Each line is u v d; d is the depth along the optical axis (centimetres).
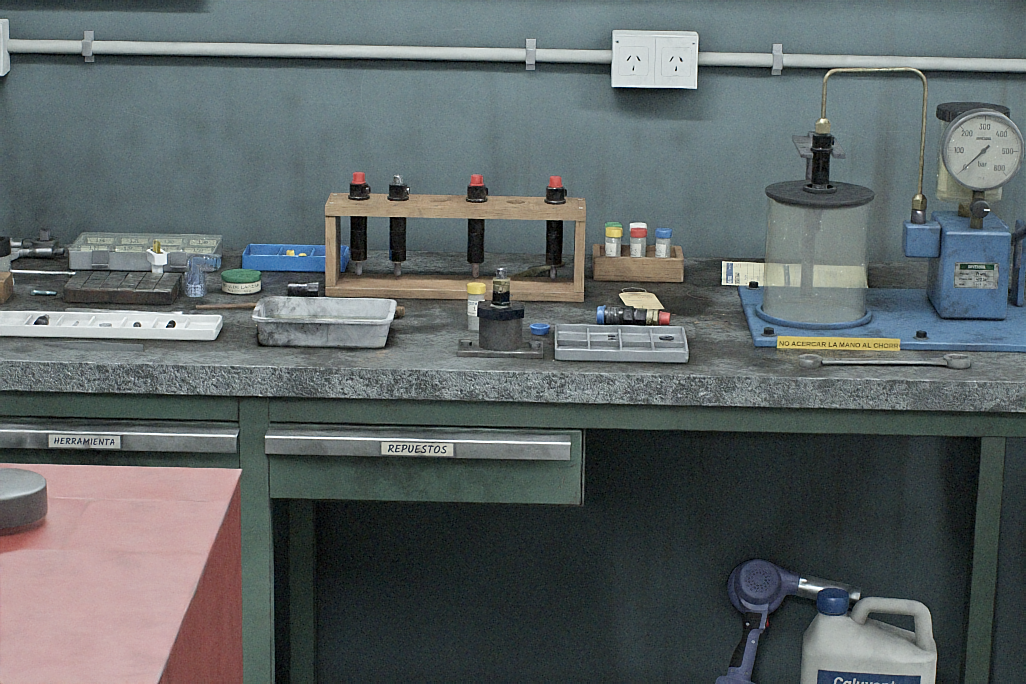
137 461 317.2
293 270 361.1
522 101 371.0
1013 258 346.1
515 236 376.3
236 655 165.6
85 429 313.9
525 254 374.8
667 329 327.6
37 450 317.1
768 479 385.4
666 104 370.7
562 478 316.7
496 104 371.2
